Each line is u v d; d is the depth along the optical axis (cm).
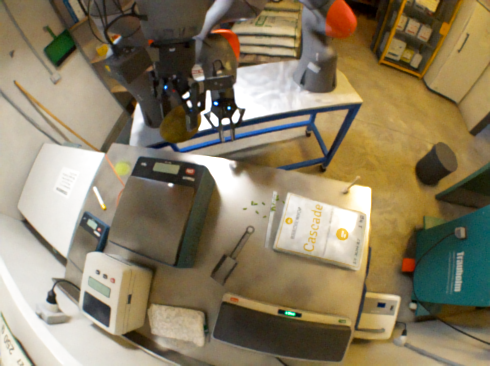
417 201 140.8
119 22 36.2
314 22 57.5
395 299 68.7
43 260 55.2
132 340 38.7
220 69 48.8
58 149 82.6
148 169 55.1
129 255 55.4
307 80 83.2
